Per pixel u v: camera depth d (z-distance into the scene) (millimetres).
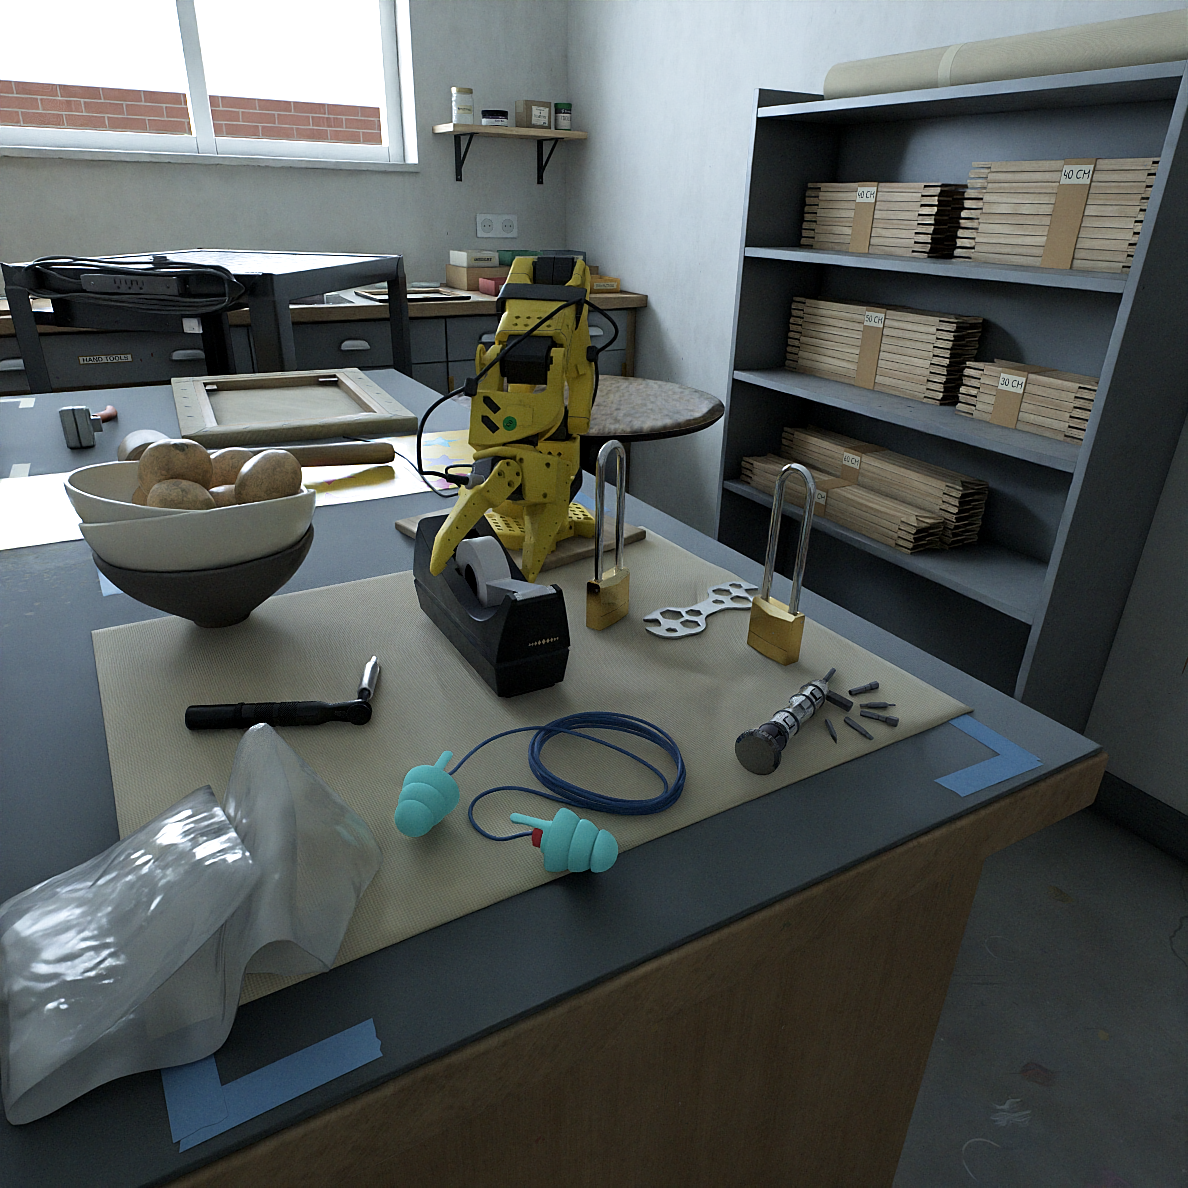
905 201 1852
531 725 526
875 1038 583
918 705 558
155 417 1225
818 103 1827
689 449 2955
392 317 2229
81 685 561
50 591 690
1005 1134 1219
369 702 547
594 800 449
